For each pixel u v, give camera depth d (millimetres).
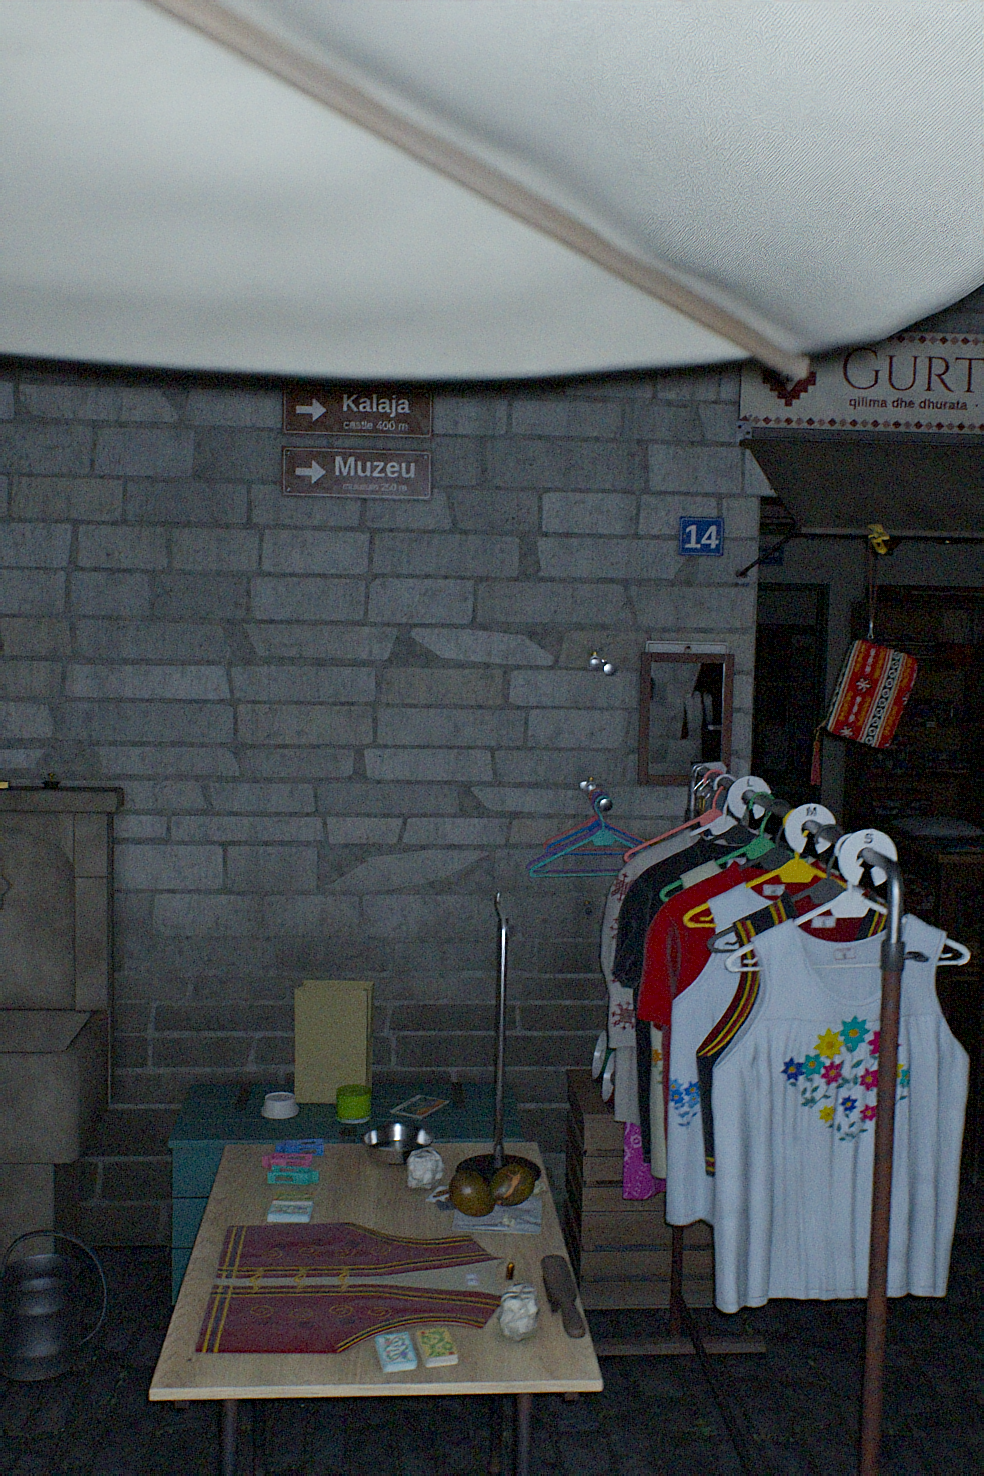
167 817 4028
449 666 4051
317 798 4055
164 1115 4099
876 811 9171
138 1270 3982
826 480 3722
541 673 4070
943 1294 2360
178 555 3965
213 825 4036
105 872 3928
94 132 801
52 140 807
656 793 4125
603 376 4009
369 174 875
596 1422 3275
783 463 3799
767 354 1144
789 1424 3286
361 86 794
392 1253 2452
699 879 2809
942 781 9168
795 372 1182
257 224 914
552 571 4049
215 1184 2741
